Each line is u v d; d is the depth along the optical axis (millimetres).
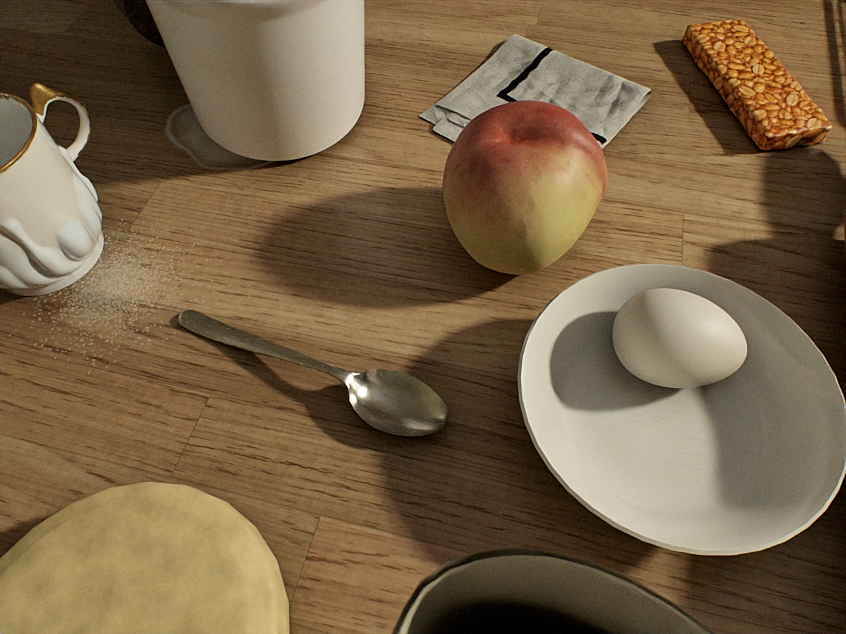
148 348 313
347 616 242
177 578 224
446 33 457
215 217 362
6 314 327
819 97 406
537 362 268
